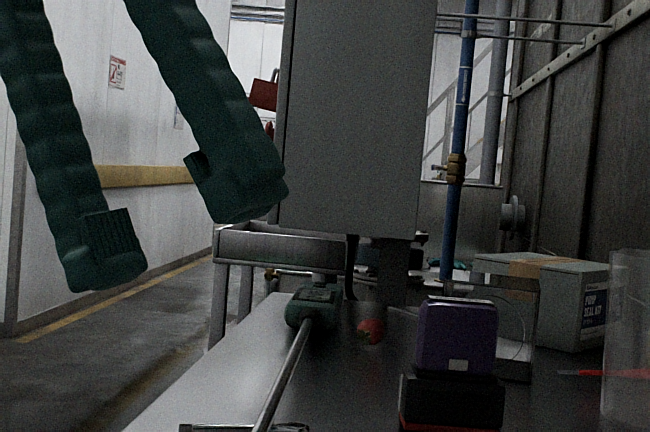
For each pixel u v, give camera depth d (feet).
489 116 14.030
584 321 2.628
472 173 54.488
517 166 12.984
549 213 9.823
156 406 1.707
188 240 25.948
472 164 27.852
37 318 15.346
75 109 1.729
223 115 1.441
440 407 1.680
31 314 15.104
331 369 2.143
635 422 1.898
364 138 3.588
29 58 1.662
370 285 7.266
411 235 3.589
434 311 1.684
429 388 1.679
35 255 15.042
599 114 7.716
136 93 19.745
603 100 7.609
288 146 3.624
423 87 3.551
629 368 2.469
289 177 3.630
